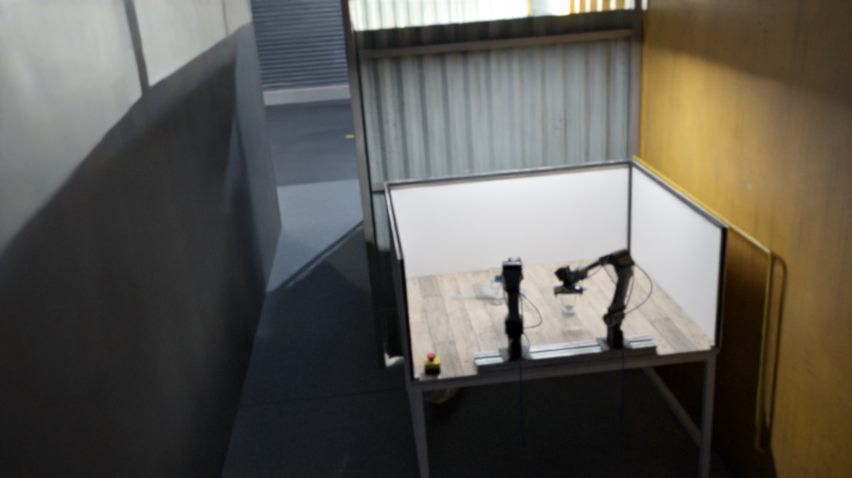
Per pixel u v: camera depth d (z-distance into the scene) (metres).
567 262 4.608
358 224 7.851
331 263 6.902
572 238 4.576
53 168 2.335
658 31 4.285
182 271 3.734
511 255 4.574
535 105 4.655
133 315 2.941
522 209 4.484
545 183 4.445
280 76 16.203
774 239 3.266
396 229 3.620
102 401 2.544
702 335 3.671
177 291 3.606
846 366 2.852
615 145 4.802
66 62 2.526
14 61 2.148
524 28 4.514
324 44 16.068
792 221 3.113
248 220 5.840
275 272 6.794
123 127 3.048
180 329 3.593
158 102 3.606
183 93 4.129
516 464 4.065
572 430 4.312
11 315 1.983
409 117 4.608
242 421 4.623
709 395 3.645
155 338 3.191
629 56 4.612
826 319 2.947
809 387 3.114
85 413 2.395
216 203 4.707
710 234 3.524
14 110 2.116
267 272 6.562
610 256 3.381
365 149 4.726
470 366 3.543
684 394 4.433
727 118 3.576
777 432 3.410
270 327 5.780
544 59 4.581
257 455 4.295
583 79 4.628
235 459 4.275
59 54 2.474
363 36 4.444
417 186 4.376
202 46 4.765
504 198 4.451
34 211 2.176
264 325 5.819
